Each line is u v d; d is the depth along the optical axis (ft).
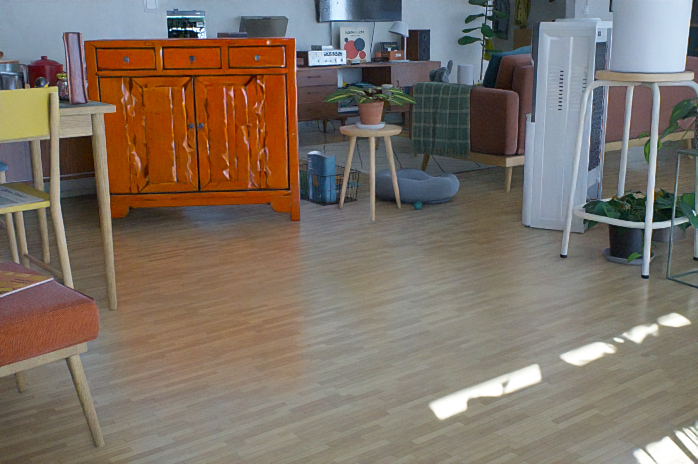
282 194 13.603
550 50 12.353
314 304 9.641
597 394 7.235
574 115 12.383
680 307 9.406
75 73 8.847
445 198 14.990
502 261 11.293
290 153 13.451
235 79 13.101
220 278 10.672
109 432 6.652
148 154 13.246
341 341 8.508
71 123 8.824
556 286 10.201
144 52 12.847
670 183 16.577
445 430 6.625
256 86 13.162
